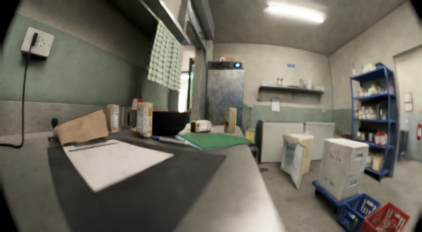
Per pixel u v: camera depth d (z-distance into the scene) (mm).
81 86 309
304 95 2857
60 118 210
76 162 102
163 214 72
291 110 2927
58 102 207
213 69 2446
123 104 574
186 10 1069
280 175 1871
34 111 99
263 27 2302
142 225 57
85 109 326
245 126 3114
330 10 1158
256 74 3045
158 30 515
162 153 214
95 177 90
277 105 2973
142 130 340
